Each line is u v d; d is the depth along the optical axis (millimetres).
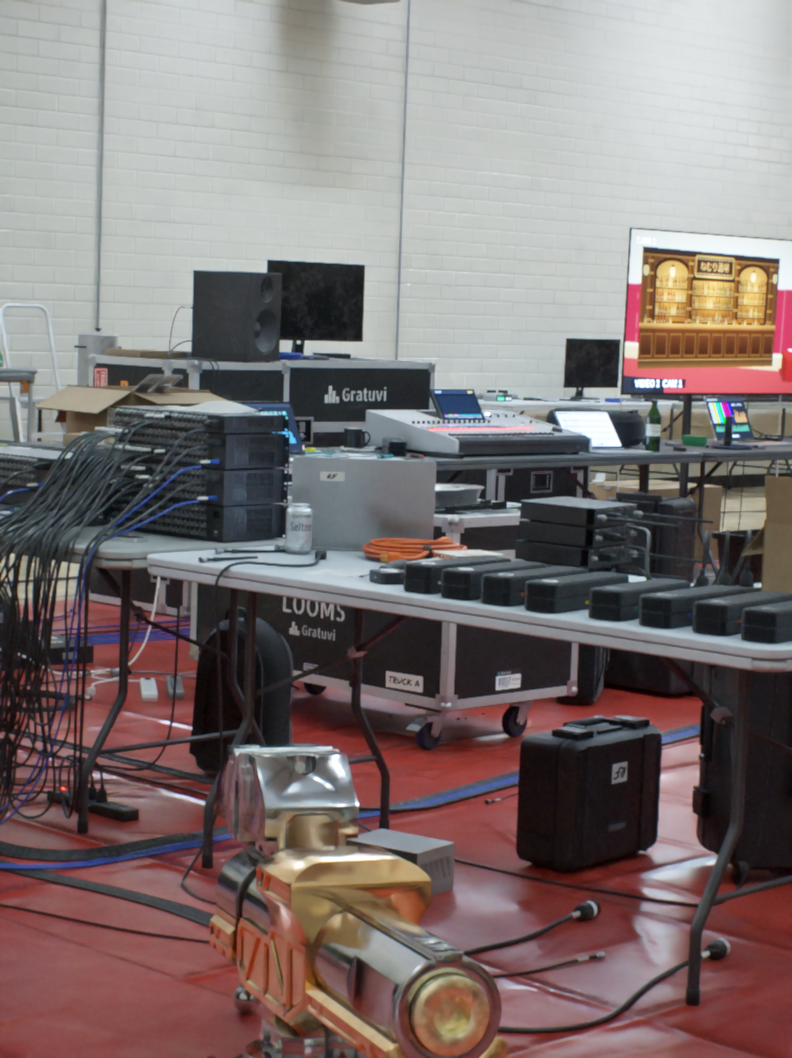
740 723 4641
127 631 5937
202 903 5254
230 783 4222
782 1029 4472
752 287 12329
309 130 15341
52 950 4833
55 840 5813
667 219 18101
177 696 7924
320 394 10599
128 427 5966
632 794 5799
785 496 4850
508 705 8056
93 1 13999
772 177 19025
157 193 14480
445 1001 3392
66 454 6073
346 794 4084
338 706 7913
